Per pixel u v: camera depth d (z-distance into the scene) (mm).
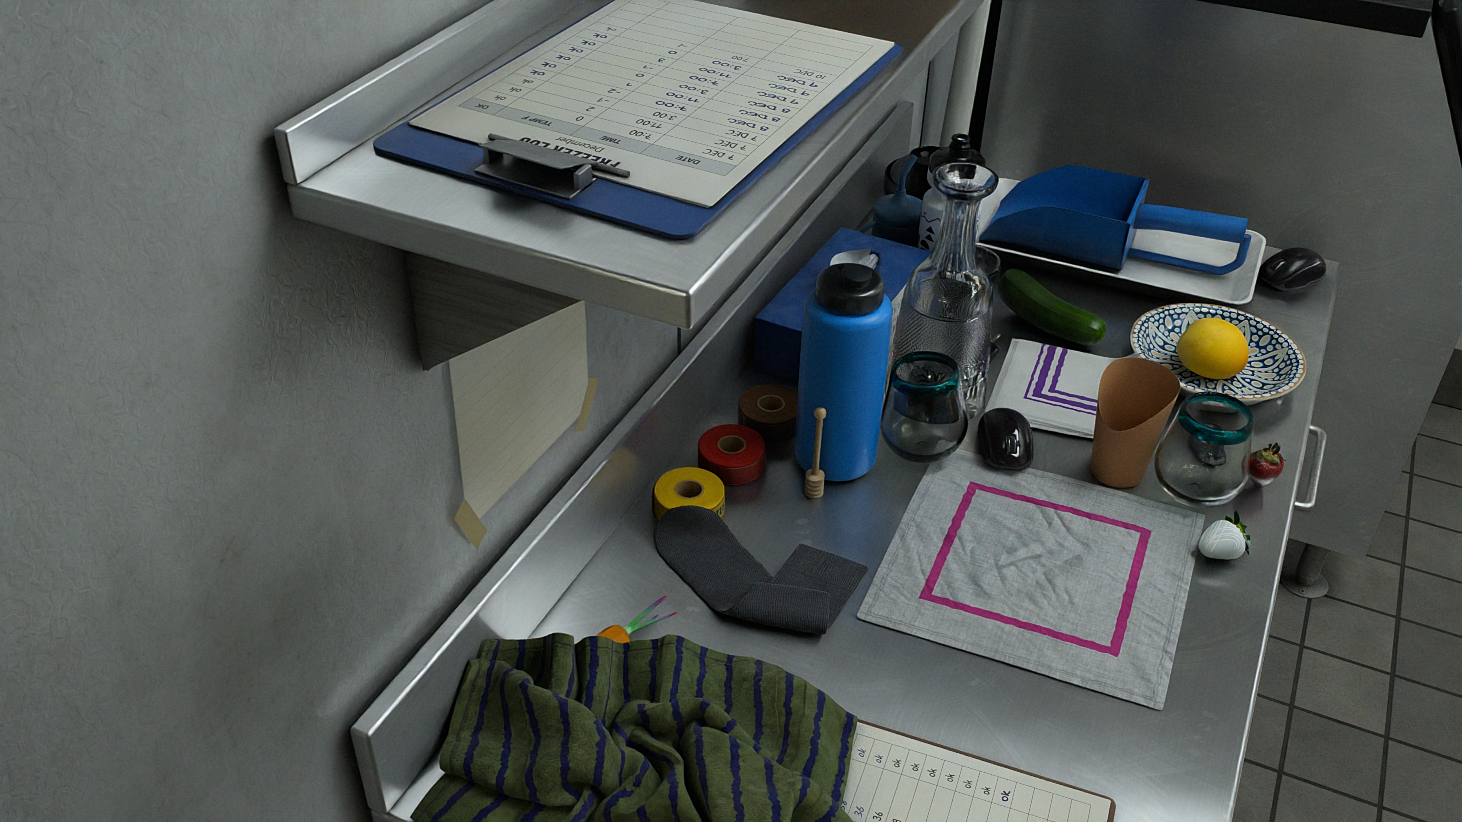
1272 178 2080
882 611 1256
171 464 769
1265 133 2047
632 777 1063
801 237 1626
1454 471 2825
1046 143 2210
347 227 778
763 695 1149
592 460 1271
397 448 982
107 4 642
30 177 629
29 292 647
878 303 1290
